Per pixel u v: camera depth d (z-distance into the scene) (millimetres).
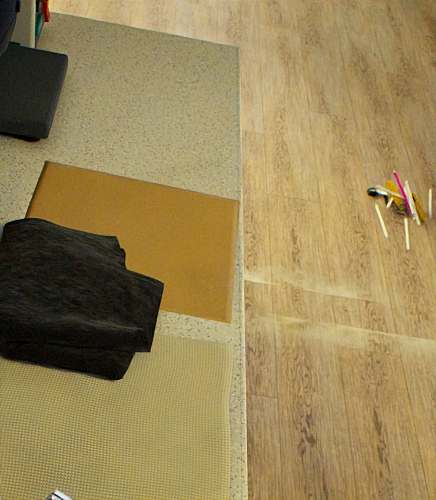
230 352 799
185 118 1077
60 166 959
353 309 2060
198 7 3075
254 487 1642
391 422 1823
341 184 2432
